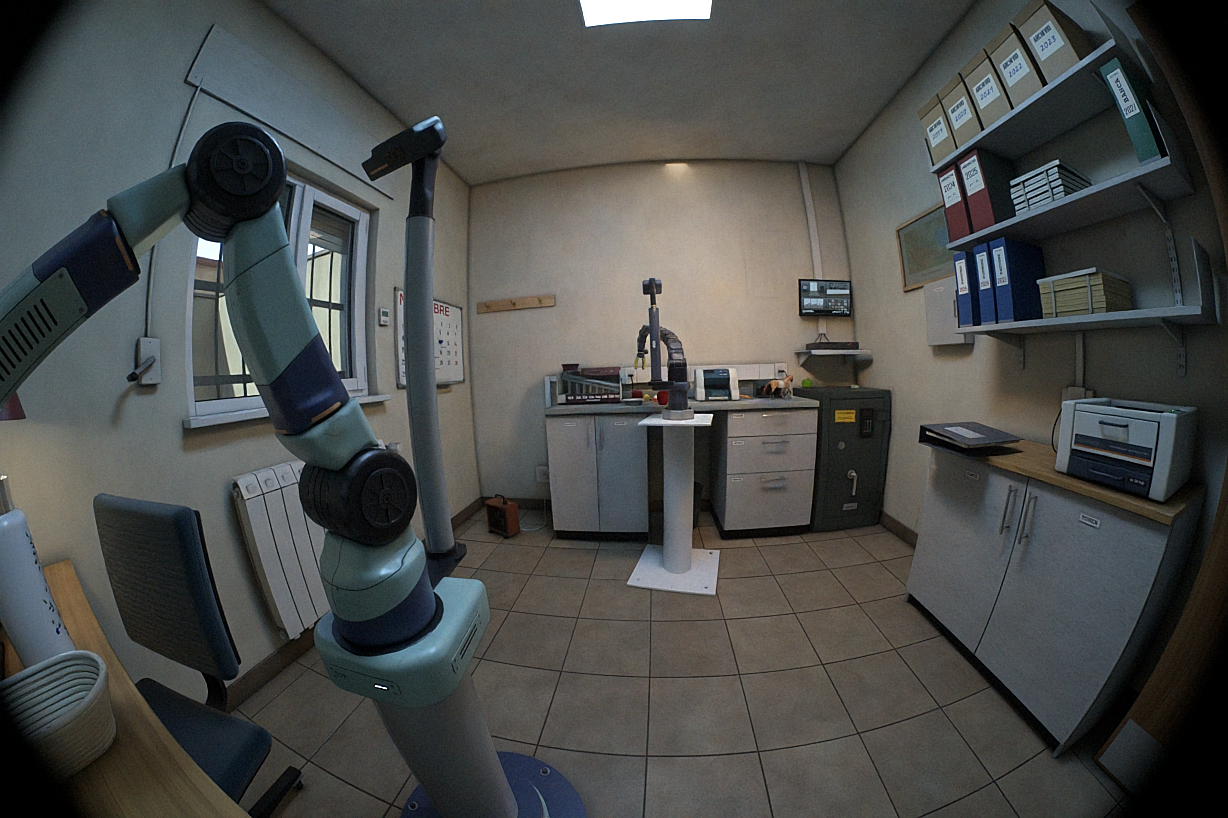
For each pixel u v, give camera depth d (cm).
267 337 24.6
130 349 49.2
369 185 149.4
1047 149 51.9
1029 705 36.6
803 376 241.0
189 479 68.2
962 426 98.1
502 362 270.8
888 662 87.1
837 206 224.2
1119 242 34.7
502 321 268.0
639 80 153.4
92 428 37.1
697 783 61.6
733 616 135.2
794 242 232.7
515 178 256.6
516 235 260.6
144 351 52.8
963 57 69.8
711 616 137.3
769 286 238.8
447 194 229.1
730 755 69.0
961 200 89.2
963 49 67.2
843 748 60.7
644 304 252.6
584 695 98.3
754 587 154.6
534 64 137.4
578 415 209.8
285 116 87.7
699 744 74.8
